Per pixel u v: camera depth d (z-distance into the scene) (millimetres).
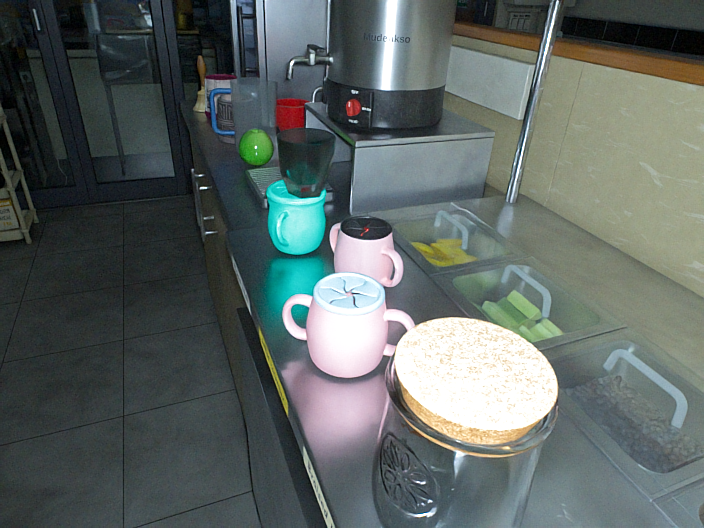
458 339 319
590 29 3216
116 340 1860
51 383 1655
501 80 959
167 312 2025
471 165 952
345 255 622
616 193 784
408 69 839
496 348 313
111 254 2411
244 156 1068
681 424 532
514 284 737
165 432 1502
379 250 615
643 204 743
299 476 579
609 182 793
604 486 411
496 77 971
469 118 1113
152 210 2868
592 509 392
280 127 1268
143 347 1833
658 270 736
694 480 416
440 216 861
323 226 717
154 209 2881
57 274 2235
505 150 1016
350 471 412
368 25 809
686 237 689
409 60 832
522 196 970
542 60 807
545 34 790
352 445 435
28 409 1555
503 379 289
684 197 683
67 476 1358
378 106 869
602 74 774
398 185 911
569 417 471
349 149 1154
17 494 1306
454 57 1090
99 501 1299
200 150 1194
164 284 2203
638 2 2892
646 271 731
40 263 2310
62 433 1482
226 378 1712
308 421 457
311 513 539
